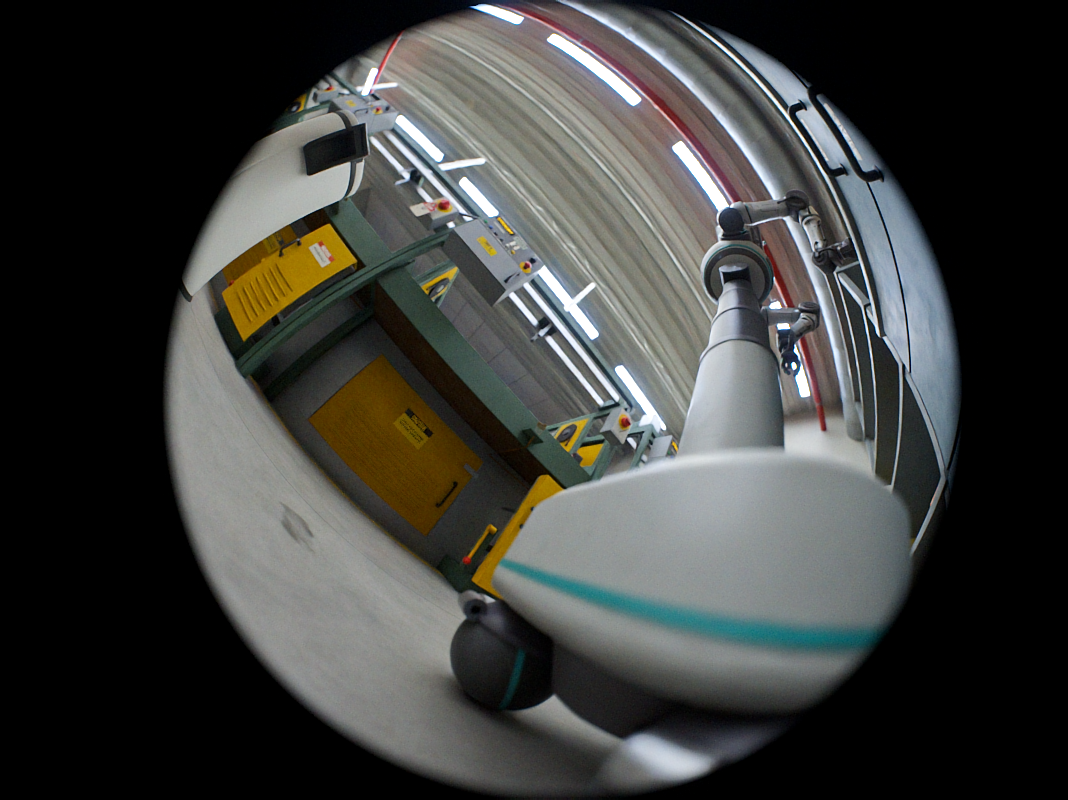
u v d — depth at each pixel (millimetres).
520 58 1543
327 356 1187
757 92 907
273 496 278
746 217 649
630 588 105
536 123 2139
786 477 98
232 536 113
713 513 108
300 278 763
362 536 621
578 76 1611
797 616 56
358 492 1159
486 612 244
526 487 1748
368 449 1241
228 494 150
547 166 2480
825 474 89
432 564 1291
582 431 2169
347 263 907
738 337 406
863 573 53
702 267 815
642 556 116
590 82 1621
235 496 163
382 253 1095
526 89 1707
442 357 1207
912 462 460
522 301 4031
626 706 107
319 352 1117
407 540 1249
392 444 1332
